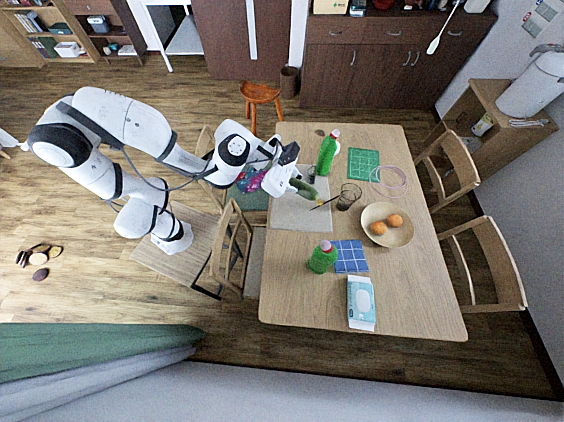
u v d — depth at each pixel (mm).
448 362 1303
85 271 1649
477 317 1415
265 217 1827
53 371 484
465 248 1642
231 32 2364
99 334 575
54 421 484
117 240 1766
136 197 748
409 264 904
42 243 1775
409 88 2183
